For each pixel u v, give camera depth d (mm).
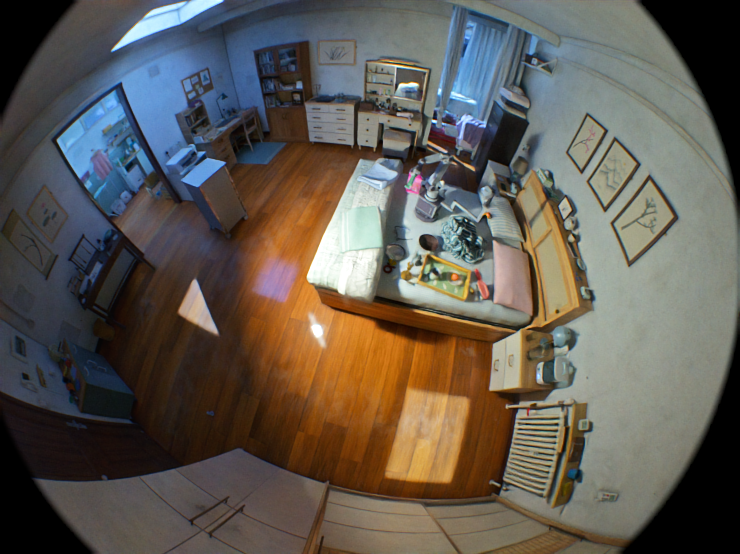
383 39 2101
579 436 640
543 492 593
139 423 1256
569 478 493
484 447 1387
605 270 913
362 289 1537
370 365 1843
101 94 798
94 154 1840
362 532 644
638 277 587
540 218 1662
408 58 2284
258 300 2133
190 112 2408
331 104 2864
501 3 796
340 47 2316
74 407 536
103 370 1215
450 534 610
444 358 1864
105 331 1566
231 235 2568
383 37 2073
